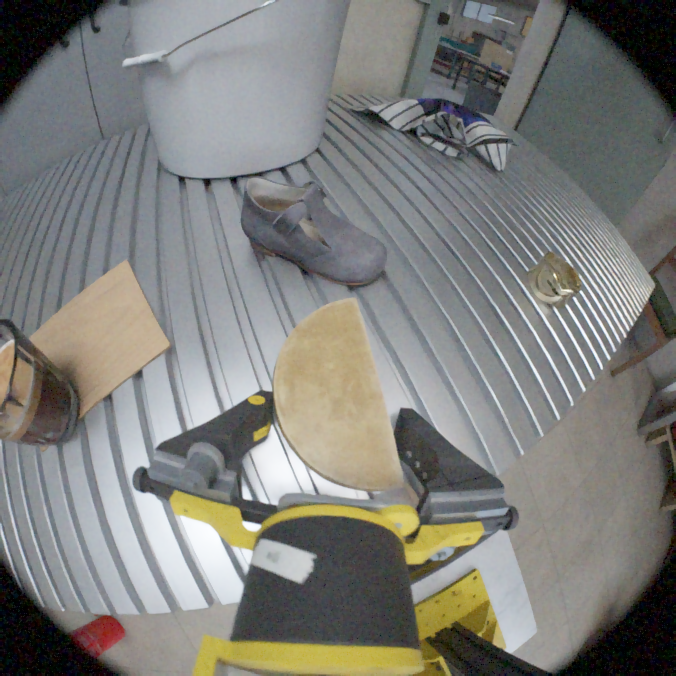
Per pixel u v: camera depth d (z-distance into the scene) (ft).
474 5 19.572
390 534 0.263
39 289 0.695
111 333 0.664
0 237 0.799
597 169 3.453
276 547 0.231
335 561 0.207
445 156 1.433
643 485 2.741
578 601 1.820
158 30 0.417
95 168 1.088
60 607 0.247
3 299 0.653
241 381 0.678
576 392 0.787
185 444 0.392
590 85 2.483
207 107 0.732
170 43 0.474
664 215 2.837
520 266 1.061
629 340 4.361
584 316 0.986
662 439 2.753
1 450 0.415
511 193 1.349
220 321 0.744
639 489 2.707
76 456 0.502
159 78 0.599
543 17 2.155
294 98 0.833
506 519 0.337
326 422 0.567
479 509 0.341
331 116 1.487
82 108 1.298
